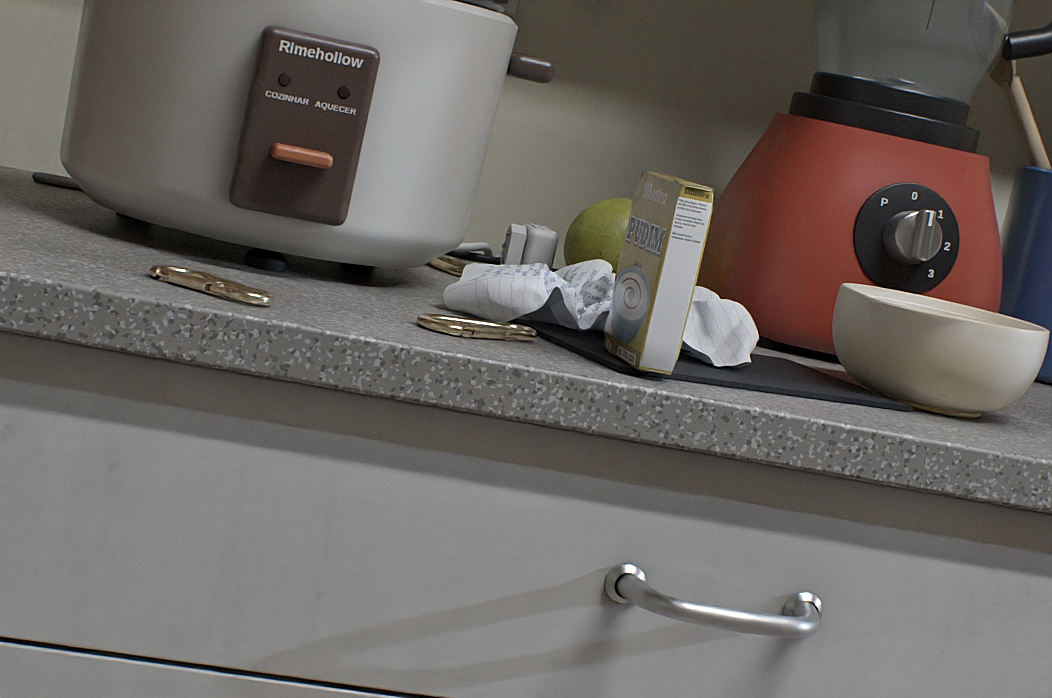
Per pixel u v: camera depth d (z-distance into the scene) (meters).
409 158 1.122
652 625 1.023
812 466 1.011
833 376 1.175
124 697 0.972
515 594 1.005
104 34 1.124
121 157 1.111
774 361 1.187
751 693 1.041
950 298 1.285
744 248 1.295
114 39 1.115
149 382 0.949
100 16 1.129
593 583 1.013
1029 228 1.454
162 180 1.099
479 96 1.156
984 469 1.031
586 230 1.365
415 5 1.097
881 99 1.295
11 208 1.158
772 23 1.513
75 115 1.148
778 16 1.513
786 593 1.036
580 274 1.214
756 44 1.513
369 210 1.115
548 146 1.493
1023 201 1.463
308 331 0.945
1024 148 1.573
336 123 1.079
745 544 1.026
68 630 0.961
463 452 0.987
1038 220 1.448
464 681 1.007
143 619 0.968
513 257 1.404
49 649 0.961
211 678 0.980
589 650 1.018
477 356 0.967
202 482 0.962
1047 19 1.559
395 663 0.998
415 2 1.097
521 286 1.100
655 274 1.006
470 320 1.054
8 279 0.912
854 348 1.134
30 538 0.949
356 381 0.954
